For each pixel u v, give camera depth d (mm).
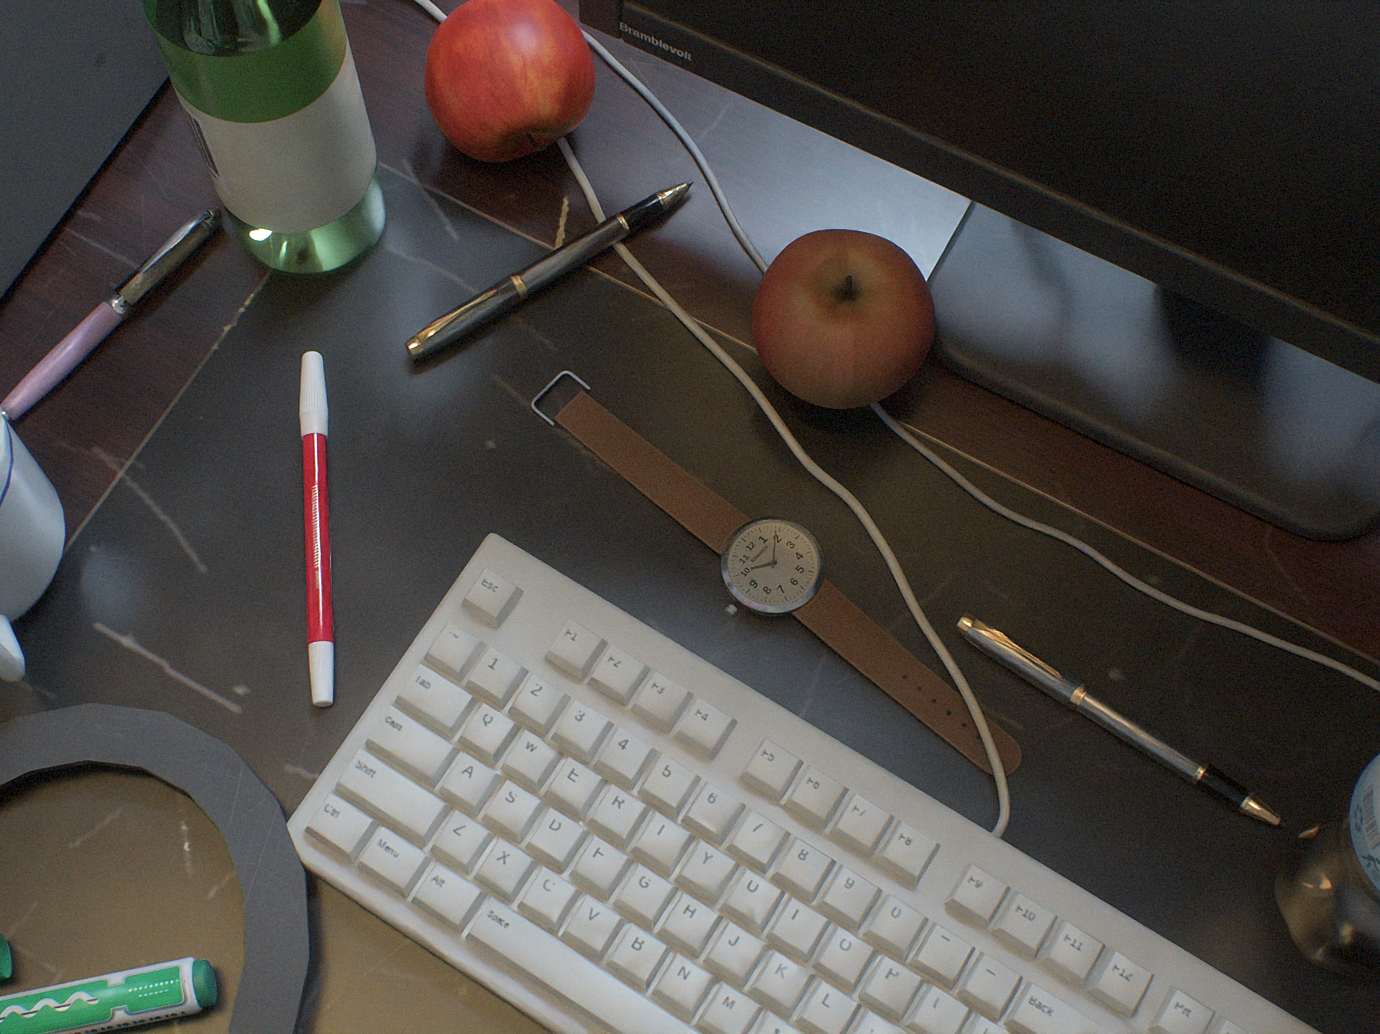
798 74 695
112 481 750
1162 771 705
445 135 779
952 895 661
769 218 794
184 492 748
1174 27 585
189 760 694
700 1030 655
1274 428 743
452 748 684
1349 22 550
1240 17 568
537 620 704
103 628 727
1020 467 751
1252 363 754
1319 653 722
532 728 692
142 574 735
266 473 751
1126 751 708
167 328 775
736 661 722
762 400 758
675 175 802
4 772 690
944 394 763
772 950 663
